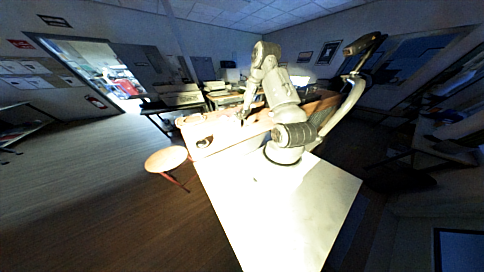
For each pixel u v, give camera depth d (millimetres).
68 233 871
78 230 887
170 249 795
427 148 943
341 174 437
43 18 1751
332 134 2162
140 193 1148
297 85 3689
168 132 1993
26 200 1086
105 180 1279
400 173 955
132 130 2294
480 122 814
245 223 300
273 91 230
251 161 315
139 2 1904
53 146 1828
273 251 254
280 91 217
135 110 3359
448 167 899
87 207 1033
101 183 1246
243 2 1857
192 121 868
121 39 2283
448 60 1622
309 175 433
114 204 1055
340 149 1766
